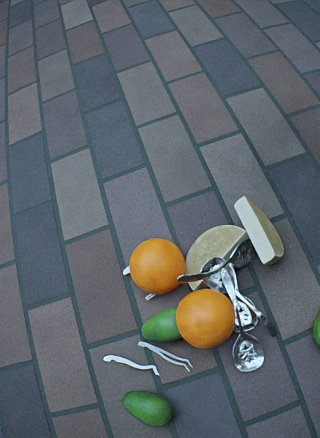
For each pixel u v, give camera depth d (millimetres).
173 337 599
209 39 982
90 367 647
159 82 933
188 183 780
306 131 784
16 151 923
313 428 521
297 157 760
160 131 856
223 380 595
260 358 594
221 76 904
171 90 911
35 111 978
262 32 965
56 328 691
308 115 803
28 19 1262
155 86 928
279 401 557
